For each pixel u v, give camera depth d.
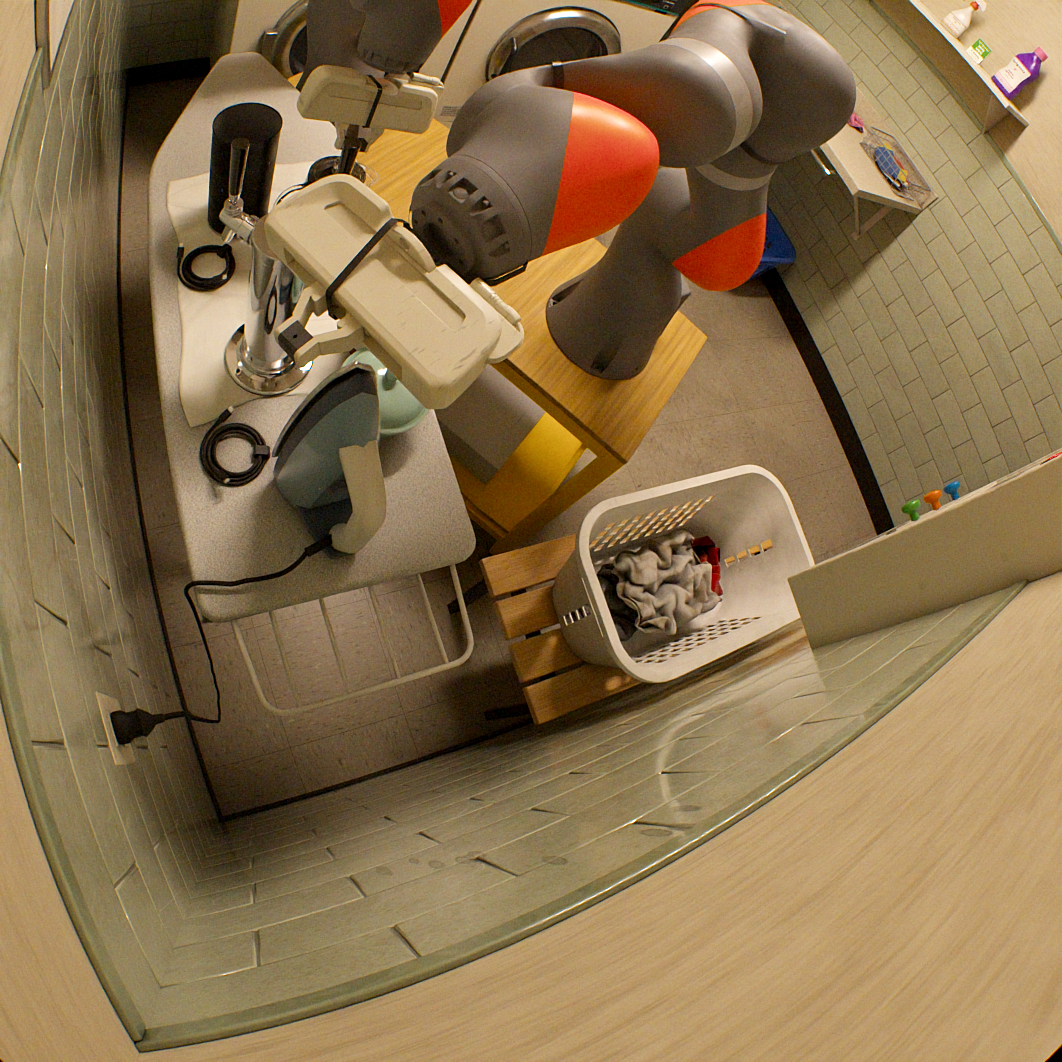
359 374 0.611
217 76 1.007
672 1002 0.211
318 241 0.436
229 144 0.736
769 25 0.564
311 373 0.896
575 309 1.253
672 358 1.418
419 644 1.729
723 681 1.103
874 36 1.880
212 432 0.816
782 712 0.668
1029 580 0.663
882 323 2.347
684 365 1.426
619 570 1.390
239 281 0.896
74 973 0.204
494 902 0.399
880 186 1.893
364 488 0.652
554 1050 0.199
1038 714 0.306
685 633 1.485
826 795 0.379
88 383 0.840
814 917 0.234
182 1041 0.233
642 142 0.475
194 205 0.904
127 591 0.918
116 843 0.386
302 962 0.350
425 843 0.642
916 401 2.294
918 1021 0.129
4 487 0.344
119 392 1.378
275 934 0.421
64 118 0.580
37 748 0.290
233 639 1.543
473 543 0.913
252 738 1.483
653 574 1.357
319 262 0.432
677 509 1.416
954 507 0.756
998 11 1.359
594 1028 0.209
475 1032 0.229
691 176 0.869
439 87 0.823
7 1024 0.118
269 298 0.706
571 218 0.476
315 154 1.026
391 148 1.324
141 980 0.287
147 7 1.589
